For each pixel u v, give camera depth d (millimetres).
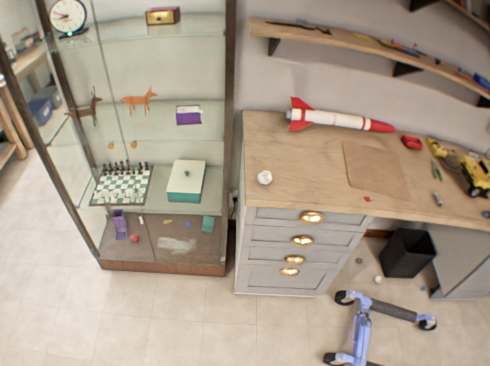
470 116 1011
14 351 1594
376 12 777
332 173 1017
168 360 1558
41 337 1645
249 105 1267
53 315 1725
